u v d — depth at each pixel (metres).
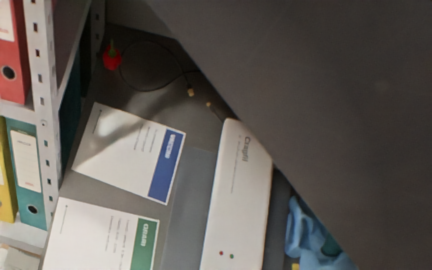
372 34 0.451
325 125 0.522
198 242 1.214
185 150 1.306
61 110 1.452
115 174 1.321
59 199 1.299
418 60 0.454
